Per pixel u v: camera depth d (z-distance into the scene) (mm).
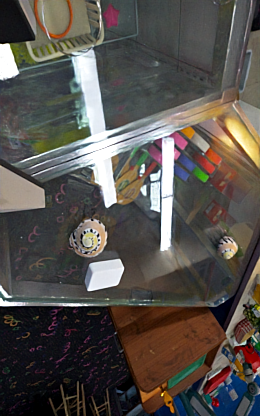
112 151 444
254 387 1583
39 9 395
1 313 1970
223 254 827
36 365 2709
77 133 428
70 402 3880
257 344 1970
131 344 1335
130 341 1346
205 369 1683
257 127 1374
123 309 1473
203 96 483
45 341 2516
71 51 399
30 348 2459
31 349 2478
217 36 459
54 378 3111
